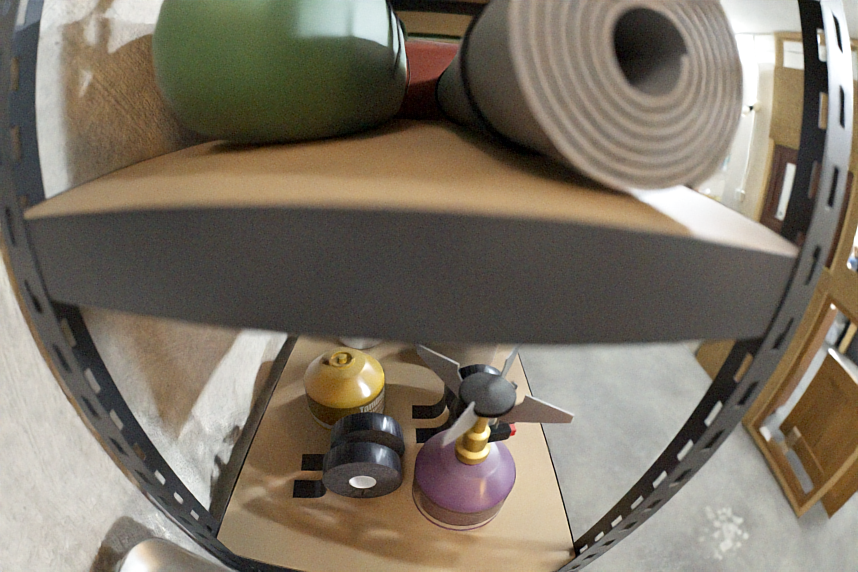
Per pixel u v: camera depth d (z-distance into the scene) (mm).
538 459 386
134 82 182
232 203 78
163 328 264
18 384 96
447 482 288
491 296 88
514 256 83
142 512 188
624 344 96
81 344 140
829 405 763
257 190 91
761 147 1285
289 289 89
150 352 243
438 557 273
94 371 149
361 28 167
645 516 176
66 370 116
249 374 455
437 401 480
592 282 86
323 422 412
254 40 116
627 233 79
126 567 109
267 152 169
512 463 317
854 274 603
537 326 93
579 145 100
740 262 81
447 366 284
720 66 79
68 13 88
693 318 92
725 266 82
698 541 782
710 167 99
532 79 95
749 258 80
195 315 94
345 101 188
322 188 92
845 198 640
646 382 1727
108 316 191
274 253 84
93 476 145
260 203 78
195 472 289
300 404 456
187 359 303
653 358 1925
